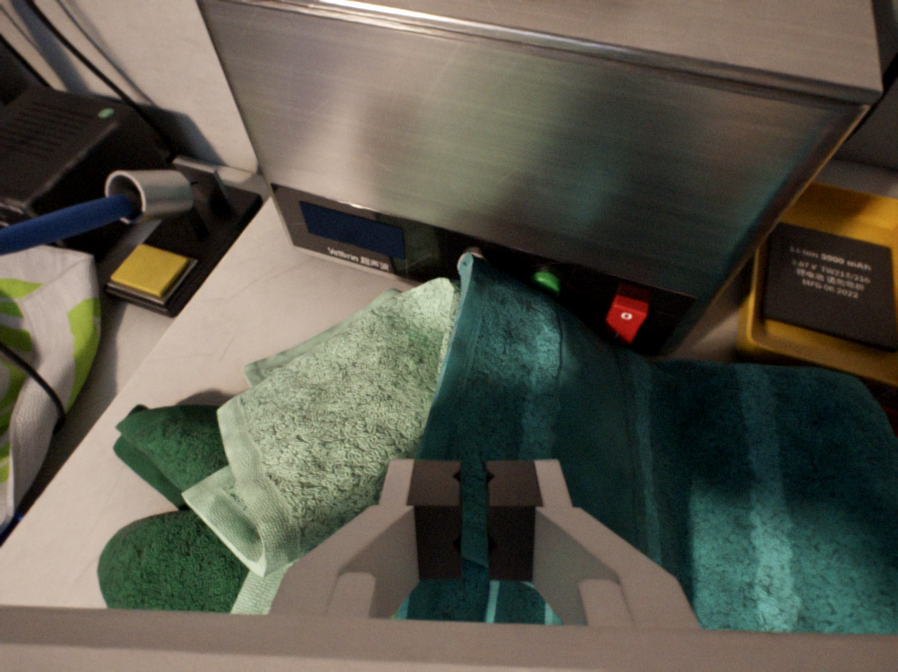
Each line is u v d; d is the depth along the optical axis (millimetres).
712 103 125
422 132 165
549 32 128
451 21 134
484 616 130
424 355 188
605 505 148
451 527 90
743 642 52
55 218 328
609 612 64
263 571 126
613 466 157
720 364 198
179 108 478
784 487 168
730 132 129
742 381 187
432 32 137
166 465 175
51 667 52
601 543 76
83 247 433
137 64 450
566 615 84
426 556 93
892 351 222
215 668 51
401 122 165
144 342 412
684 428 192
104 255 463
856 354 226
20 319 419
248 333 245
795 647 51
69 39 455
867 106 117
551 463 98
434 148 169
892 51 247
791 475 169
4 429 368
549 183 163
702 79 122
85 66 478
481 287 175
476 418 148
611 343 207
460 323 164
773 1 133
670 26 128
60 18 438
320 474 141
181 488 173
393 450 151
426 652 52
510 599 133
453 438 142
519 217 181
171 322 421
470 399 151
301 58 159
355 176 195
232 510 145
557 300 210
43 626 57
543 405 158
